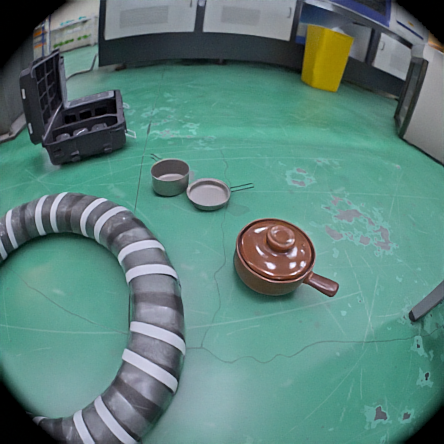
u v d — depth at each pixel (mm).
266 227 578
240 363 460
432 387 383
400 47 1960
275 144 1057
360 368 453
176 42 1890
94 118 864
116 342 453
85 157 882
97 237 557
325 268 643
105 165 851
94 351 428
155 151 933
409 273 651
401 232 775
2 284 466
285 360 470
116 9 1425
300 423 369
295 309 556
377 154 1175
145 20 1609
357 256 681
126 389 312
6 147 946
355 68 2278
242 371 448
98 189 760
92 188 761
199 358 459
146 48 1867
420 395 375
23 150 918
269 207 778
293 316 543
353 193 888
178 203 750
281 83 1852
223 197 786
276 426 365
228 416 378
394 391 400
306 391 421
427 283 627
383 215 825
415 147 1435
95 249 604
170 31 1768
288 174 911
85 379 378
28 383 320
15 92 1048
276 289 518
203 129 1087
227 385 425
